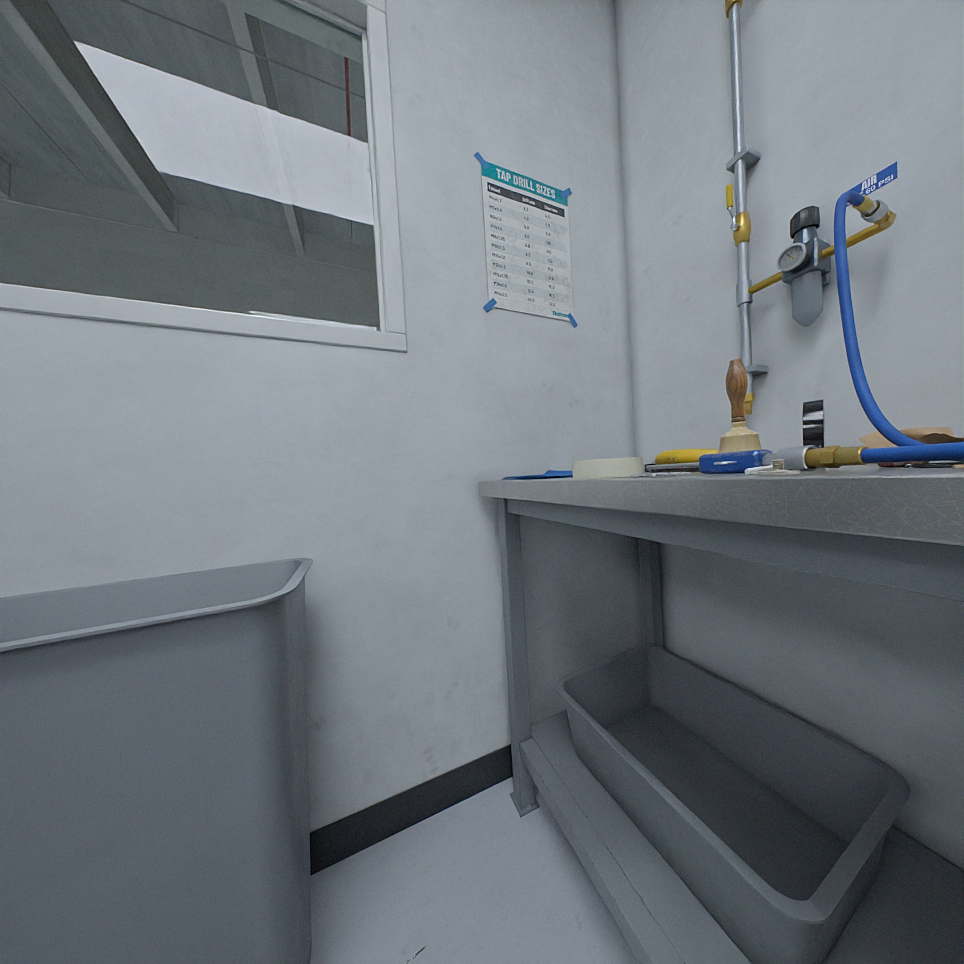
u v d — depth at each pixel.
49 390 0.576
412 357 0.839
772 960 0.426
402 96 0.828
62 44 3.366
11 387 0.557
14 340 0.559
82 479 0.593
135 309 0.618
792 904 0.394
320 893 0.709
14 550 0.559
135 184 4.618
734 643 0.888
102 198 5.128
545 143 1.008
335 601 0.765
